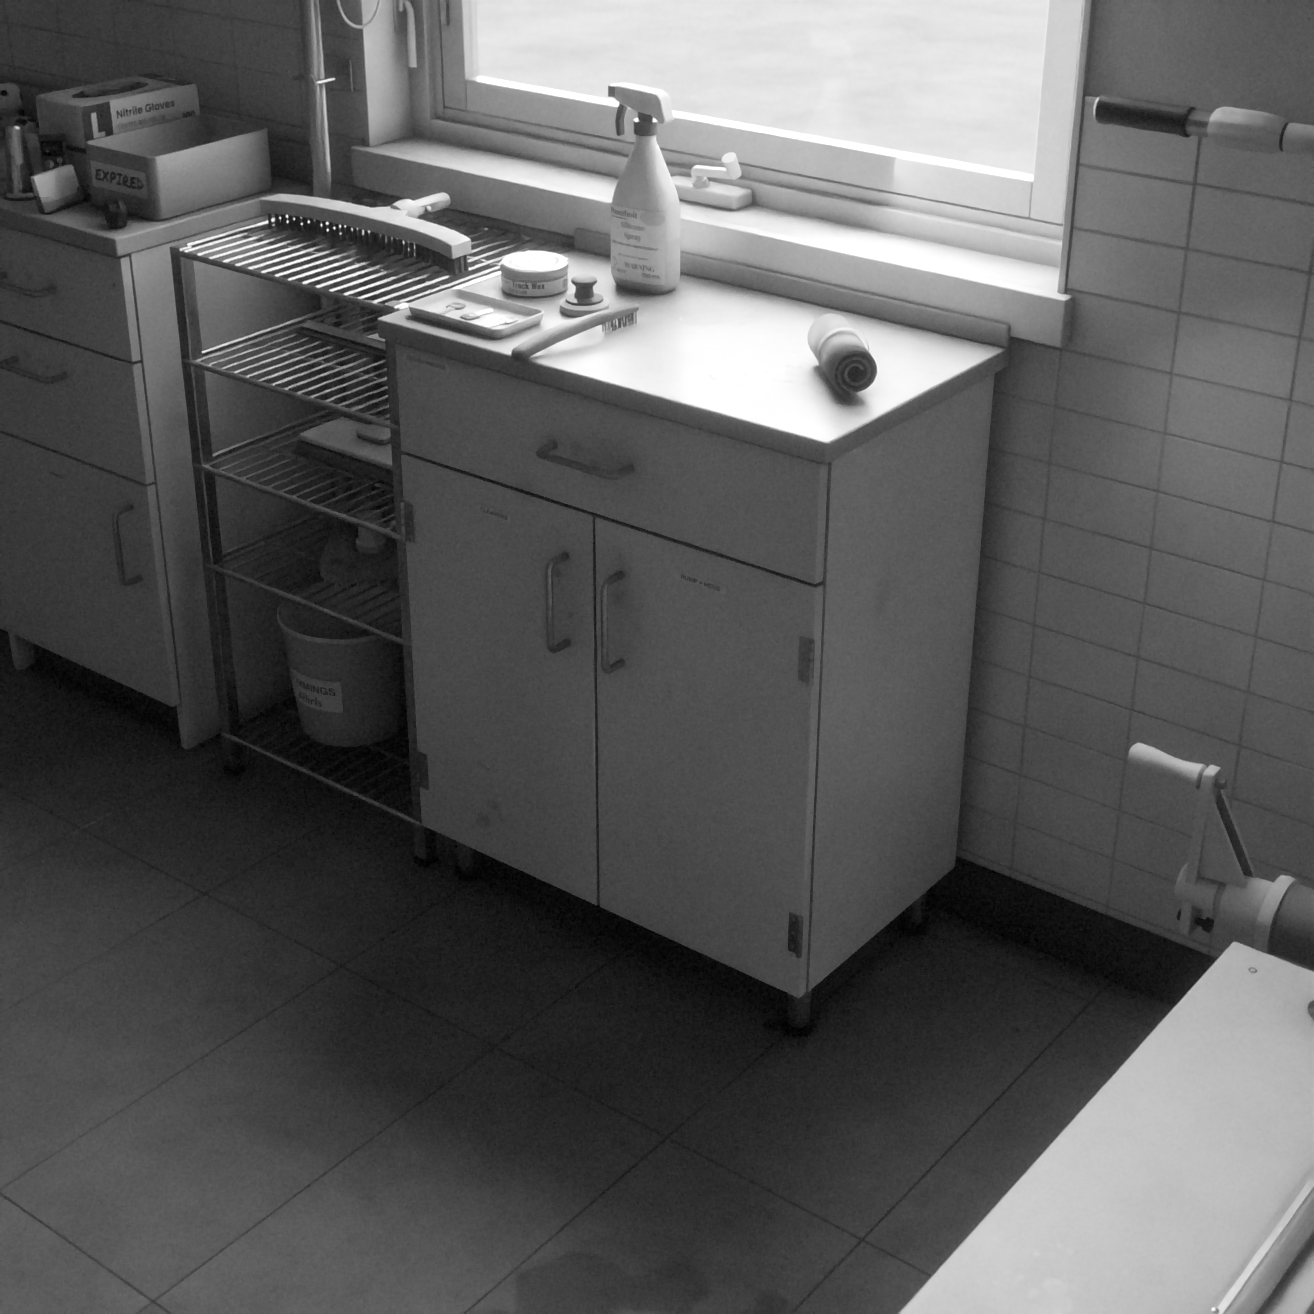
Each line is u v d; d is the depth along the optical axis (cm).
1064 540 274.3
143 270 317.2
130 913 310.1
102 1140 264.8
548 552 274.5
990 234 276.1
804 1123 267.9
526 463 271.1
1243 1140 202.3
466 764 301.1
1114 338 259.1
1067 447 269.0
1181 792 276.8
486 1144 264.2
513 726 291.5
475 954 300.9
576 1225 251.2
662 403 250.5
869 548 255.0
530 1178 258.6
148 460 328.8
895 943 303.4
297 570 326.8
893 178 284.1
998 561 282.3
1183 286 250.9
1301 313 242.7
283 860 323.1
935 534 268.2
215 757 351.5
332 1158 261.9
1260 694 264.0
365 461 315.9
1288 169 237.5
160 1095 272.8
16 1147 263.7
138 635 346.8
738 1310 238.8
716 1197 255.5
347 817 334.4
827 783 263.6
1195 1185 196.6
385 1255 246.6
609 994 292.4
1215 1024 218.6
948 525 270.5
